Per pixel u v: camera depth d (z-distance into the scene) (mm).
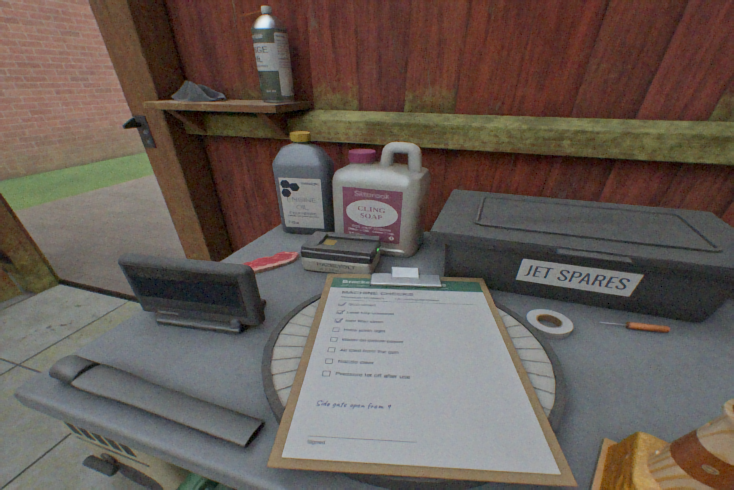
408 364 372
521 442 292
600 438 322
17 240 1549
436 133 708
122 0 702
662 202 692
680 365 404
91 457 764
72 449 967
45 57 3654
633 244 452
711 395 366
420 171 587
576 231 489
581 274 479
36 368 1237
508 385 347
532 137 657
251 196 1028
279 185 680
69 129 4001
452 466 274
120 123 4518
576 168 709
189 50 821
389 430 302
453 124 689
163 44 795
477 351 390
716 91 579
